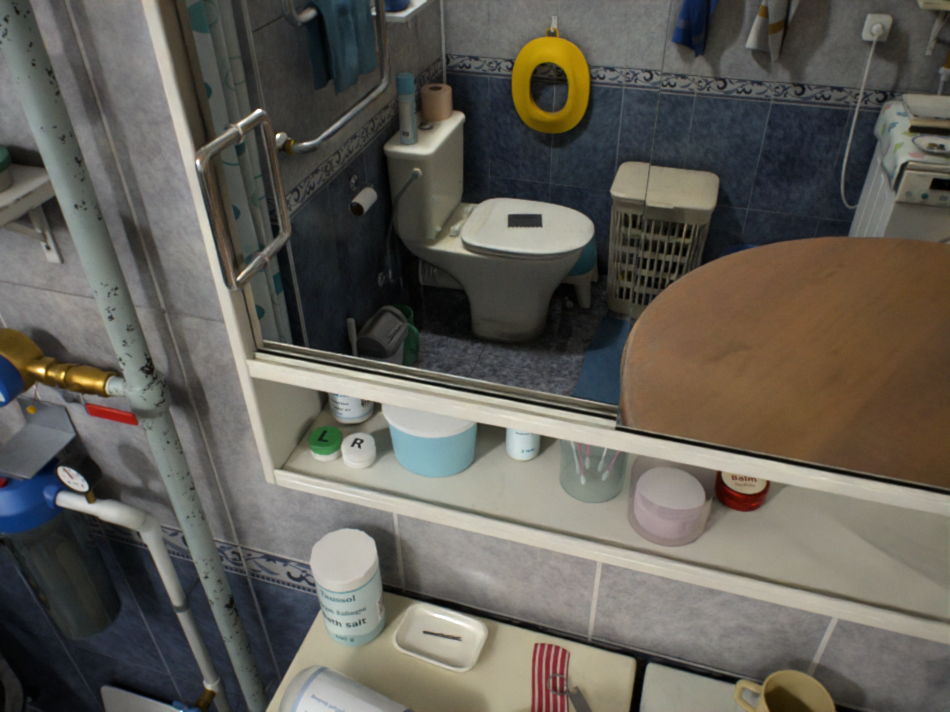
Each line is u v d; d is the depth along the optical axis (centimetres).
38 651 159.1
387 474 72.5
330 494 71.5
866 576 62.6
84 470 95.0
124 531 118.4
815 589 61.8
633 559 64.1
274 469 72.3
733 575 62.0
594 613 95.1
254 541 108.9
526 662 95.3
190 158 53.4
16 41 62.7
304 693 84.2
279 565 110.7
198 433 97.6
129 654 145.8
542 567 92.7
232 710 146.8
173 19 48.9
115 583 129.9
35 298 91.5
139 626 137.1
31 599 144.4
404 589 104.6
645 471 72.2
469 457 72.1
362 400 76.4
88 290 87.9
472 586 99.3
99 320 90.4
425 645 96.9
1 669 160.7
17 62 63.7
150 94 69.5
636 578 88.7
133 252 82.0
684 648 93.7
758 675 92.5
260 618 121.8
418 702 91.5
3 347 89.2
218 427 95.7
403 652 95.1
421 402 60.7
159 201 76.7
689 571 62.9
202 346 87.7
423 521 94.4
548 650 96.0
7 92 74.4
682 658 95.0
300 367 64.0
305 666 95.4
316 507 99.4
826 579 62.5
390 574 103.4
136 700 152.7
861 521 67.1
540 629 100.4
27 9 62.4
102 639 145.5
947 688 83.9
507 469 72.7
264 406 68.4
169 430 90.0
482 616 102.7
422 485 71.3
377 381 62.4
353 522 98.9
